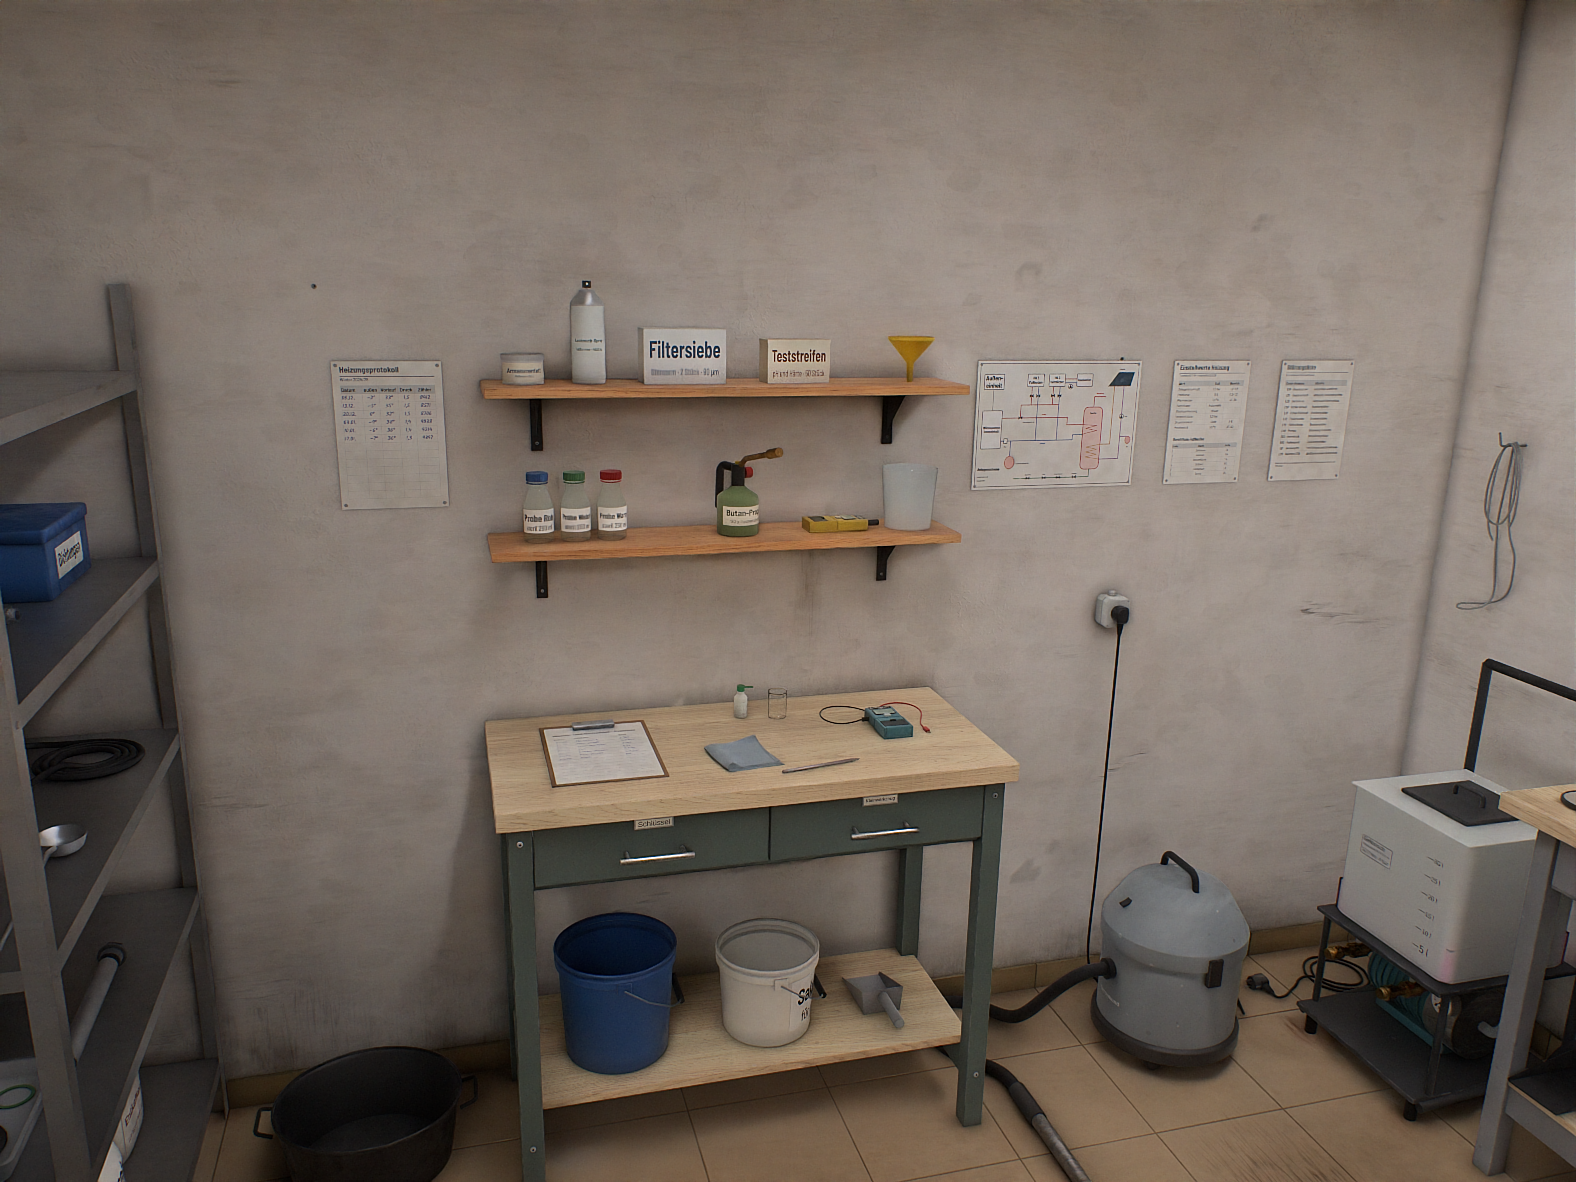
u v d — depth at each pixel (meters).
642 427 2.607
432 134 2.350
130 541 2.393
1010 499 2.887
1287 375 2.998
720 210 2.533
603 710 2.750
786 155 2.540
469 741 2.683
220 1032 2.702
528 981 2.344
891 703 2.828
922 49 2.560
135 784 2.219
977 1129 2.723
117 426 2.334
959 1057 2.726
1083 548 2.975
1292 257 2.923
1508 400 3.023
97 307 2.274
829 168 2.571
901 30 2.538
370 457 2.469
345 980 2.751
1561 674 2.920
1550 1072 2.561
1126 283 2.824
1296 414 3.034
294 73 2.261
